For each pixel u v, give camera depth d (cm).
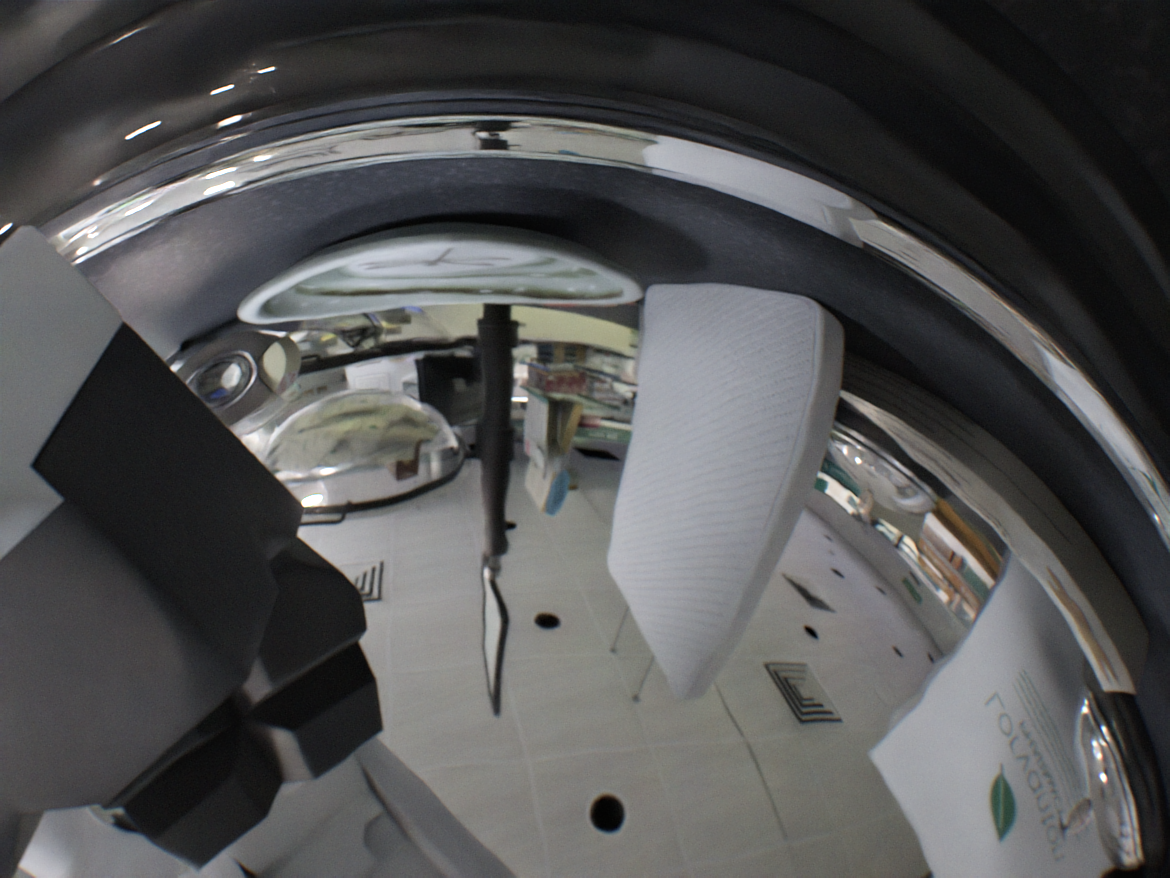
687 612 9.0
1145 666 10.0
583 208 10.2
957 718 9.2
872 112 11.9
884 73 12.3
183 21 12.3
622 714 8.9
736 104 11.7
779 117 11.8
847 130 11.8
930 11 12.9
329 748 8.8
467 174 10.4
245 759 8.9
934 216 11.9
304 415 9.4
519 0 11.9
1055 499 10.1
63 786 7.3
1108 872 9.5
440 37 11.7
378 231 10.1
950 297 10.7
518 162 10.5
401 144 10.6
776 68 11.9
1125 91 14.5
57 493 7.0
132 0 12.8
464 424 9.3
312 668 8.9
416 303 9.7
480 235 10.0
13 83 12.9
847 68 12.1
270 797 8.8
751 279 10.0
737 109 11.7
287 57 11.8
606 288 9.8
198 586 7.3
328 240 10.1
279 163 10.7
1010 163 12.4
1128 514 10.5
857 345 9.9
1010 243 12.0
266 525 8.0
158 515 7.4
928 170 11.9
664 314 9.7
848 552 9.3
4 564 7.1
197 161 10.8
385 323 9.6
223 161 10.7
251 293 9.9
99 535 7.0
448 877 8.7
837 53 12.2
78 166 11.8
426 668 8.9
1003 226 12.0
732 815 8.8
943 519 9.6
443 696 8.9
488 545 9.1
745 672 9.0
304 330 9.7
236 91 11.8
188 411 8.2
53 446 7.2
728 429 9.4
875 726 9.1
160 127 11.8
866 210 10.8
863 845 9.0
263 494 8.2
